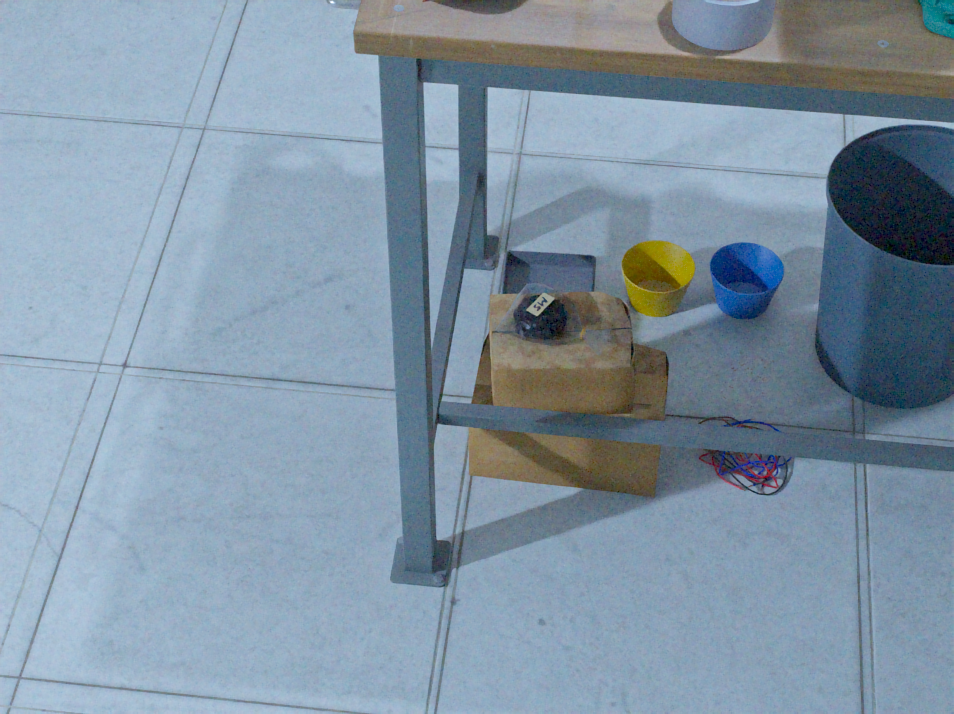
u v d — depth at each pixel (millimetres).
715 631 2164
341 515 2282
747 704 2096
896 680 2118
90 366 2453
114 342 2483
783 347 2477
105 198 2680
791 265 2586
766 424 2353
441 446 2358
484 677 2120
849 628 2167
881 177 2388
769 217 2653
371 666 2130
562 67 1592
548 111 2816
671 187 2697
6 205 2670
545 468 2288
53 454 2349
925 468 2139
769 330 2499
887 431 2376
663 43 1577
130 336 2491
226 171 2721
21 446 2358
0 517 2279
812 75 1566
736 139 2771
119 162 2735
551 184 2702
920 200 2418
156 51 2917
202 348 2476
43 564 2230
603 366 2173
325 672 2125
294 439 2366
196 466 2335
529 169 2725
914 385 2357
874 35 1585
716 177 2713
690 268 2505
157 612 2182
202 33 2949
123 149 2755
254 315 2518
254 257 2596
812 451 2141
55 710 2092
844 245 2246
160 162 2735
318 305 2531
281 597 2197
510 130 2785
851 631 2164
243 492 2306
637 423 2160
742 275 2553
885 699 2100
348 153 2749
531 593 2201
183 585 2209
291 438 2367
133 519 2277
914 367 2327
